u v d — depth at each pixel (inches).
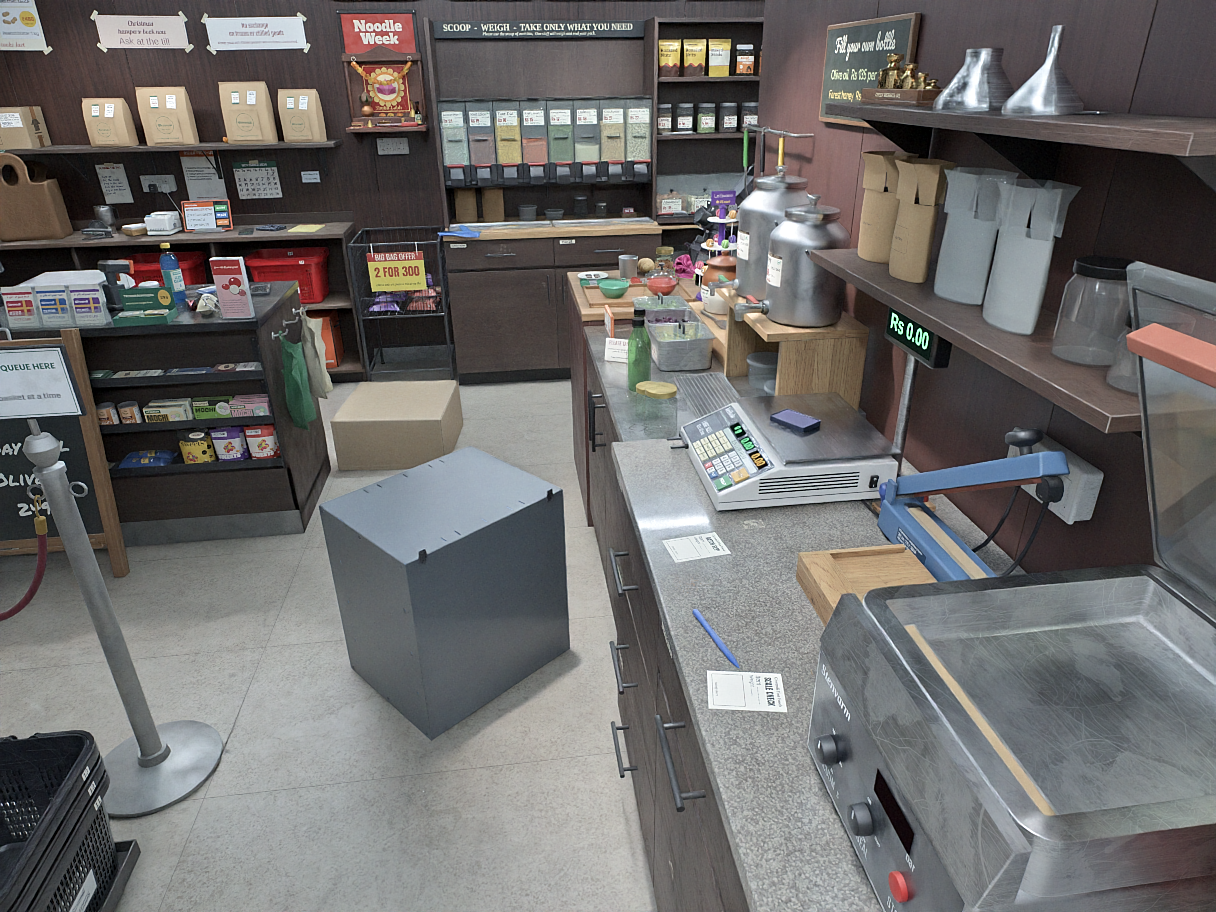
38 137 164.00
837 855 33.78
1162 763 28.77
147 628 104.50
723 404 83.70
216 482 120.25
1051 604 35.34
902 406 59.22
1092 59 44.01
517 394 179.77
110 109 162.09
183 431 117.69
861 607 33.72
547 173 174.27
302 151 177.16
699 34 176.86
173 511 121.38
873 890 32.32
